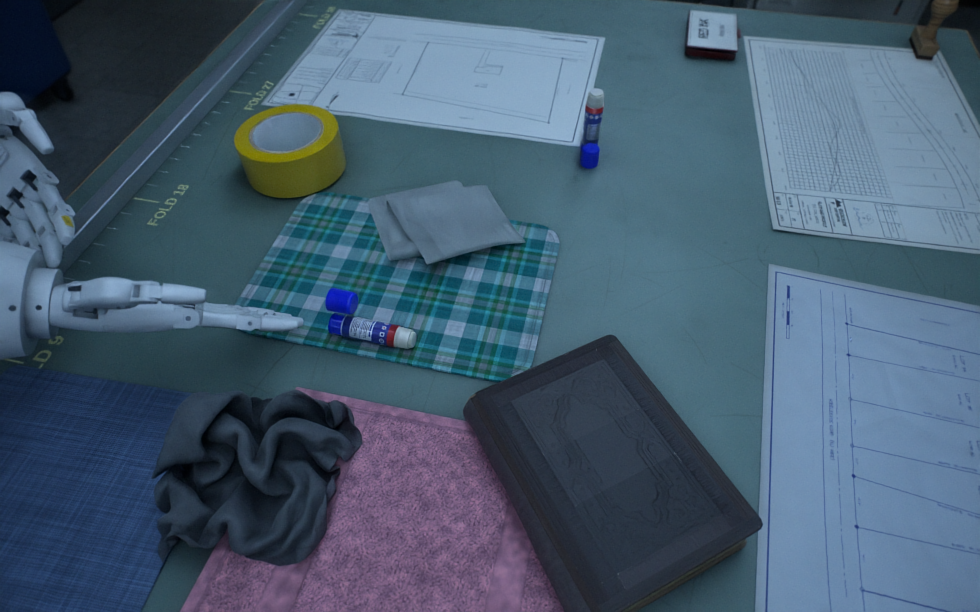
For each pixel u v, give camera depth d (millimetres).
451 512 488
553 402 504
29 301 453
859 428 536
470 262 658
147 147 756
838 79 882
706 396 558
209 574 459
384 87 875
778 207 714
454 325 605
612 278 648
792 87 870
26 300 452
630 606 409
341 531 479
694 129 810
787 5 2346
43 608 447
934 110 834
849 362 580
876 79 881
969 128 808
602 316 616
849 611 445
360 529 480
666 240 682
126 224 702
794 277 646
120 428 538
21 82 2173
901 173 751
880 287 638
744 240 682
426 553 468
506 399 506
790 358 583
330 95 864
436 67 909
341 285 638
